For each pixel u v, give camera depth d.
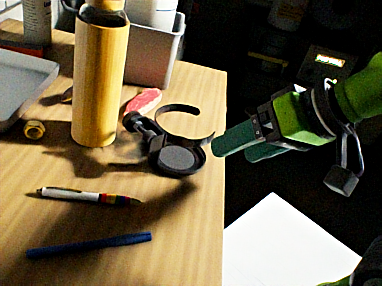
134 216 0.474
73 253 0.412
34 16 0.744
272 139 0.413
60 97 0.657
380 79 0.360
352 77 0.387
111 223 0.457
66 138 0.569
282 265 0.687
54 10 1.154
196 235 0.472
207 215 0.504
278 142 0.422
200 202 0.522
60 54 0.789
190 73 0.857
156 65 0.721
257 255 0.693
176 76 0.828
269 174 2.061
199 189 0.543
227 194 1.849
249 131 0.436
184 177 0.557
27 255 0.390
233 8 2.187
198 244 0.461
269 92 2.488
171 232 0.467
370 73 0.370
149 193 0.513
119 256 0.422
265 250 0.708
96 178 0.514
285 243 0.734
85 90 0.504
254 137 0.430
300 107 0.400
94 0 0.441
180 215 0.493
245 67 1.946
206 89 0.809
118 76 0.509
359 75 0.380
